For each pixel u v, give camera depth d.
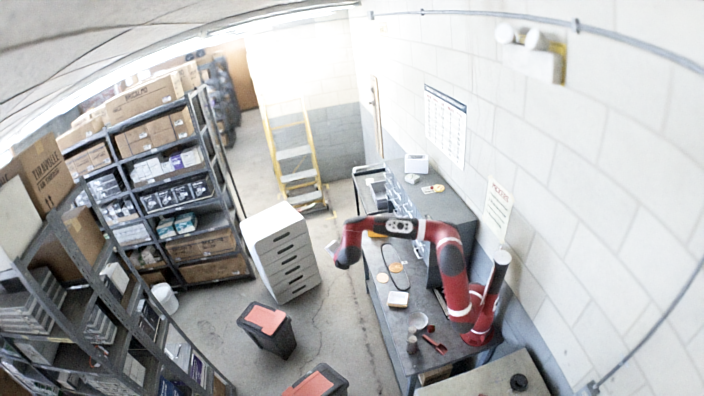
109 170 2.417
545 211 1.015
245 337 2.711
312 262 2.990
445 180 1.973
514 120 1.091
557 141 0.866
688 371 0.283
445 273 1.113
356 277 3.207
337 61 3.833
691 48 0.220
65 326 0.732
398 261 2.088
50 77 0.784
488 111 1.267
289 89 3.945
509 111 1.109
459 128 1.594
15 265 0.543
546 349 1.057
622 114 0.539
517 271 1.282
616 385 0.588
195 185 2.597
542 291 1.089
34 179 0.728
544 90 0.853
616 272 0.654
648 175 0.490
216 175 2.885
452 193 1.822
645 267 0.526
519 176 1.153
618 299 0.641
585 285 0.811
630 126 0.520
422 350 1.511
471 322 1.218
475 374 1.139
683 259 0.377
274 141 4.337
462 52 1.322
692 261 0.344
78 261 0.919
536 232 1.099
